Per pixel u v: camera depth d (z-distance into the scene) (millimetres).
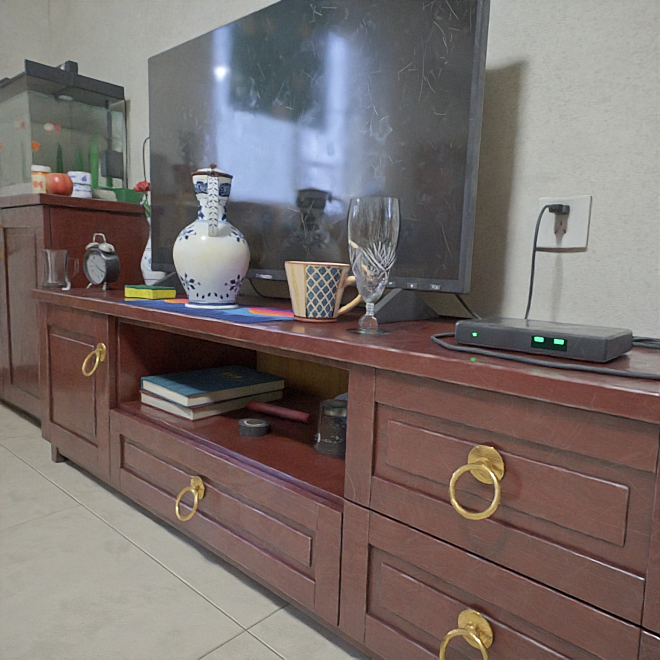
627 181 864
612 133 874
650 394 466
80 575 989
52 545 1086
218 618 882
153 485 1100
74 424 1343
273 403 1250
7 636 833
